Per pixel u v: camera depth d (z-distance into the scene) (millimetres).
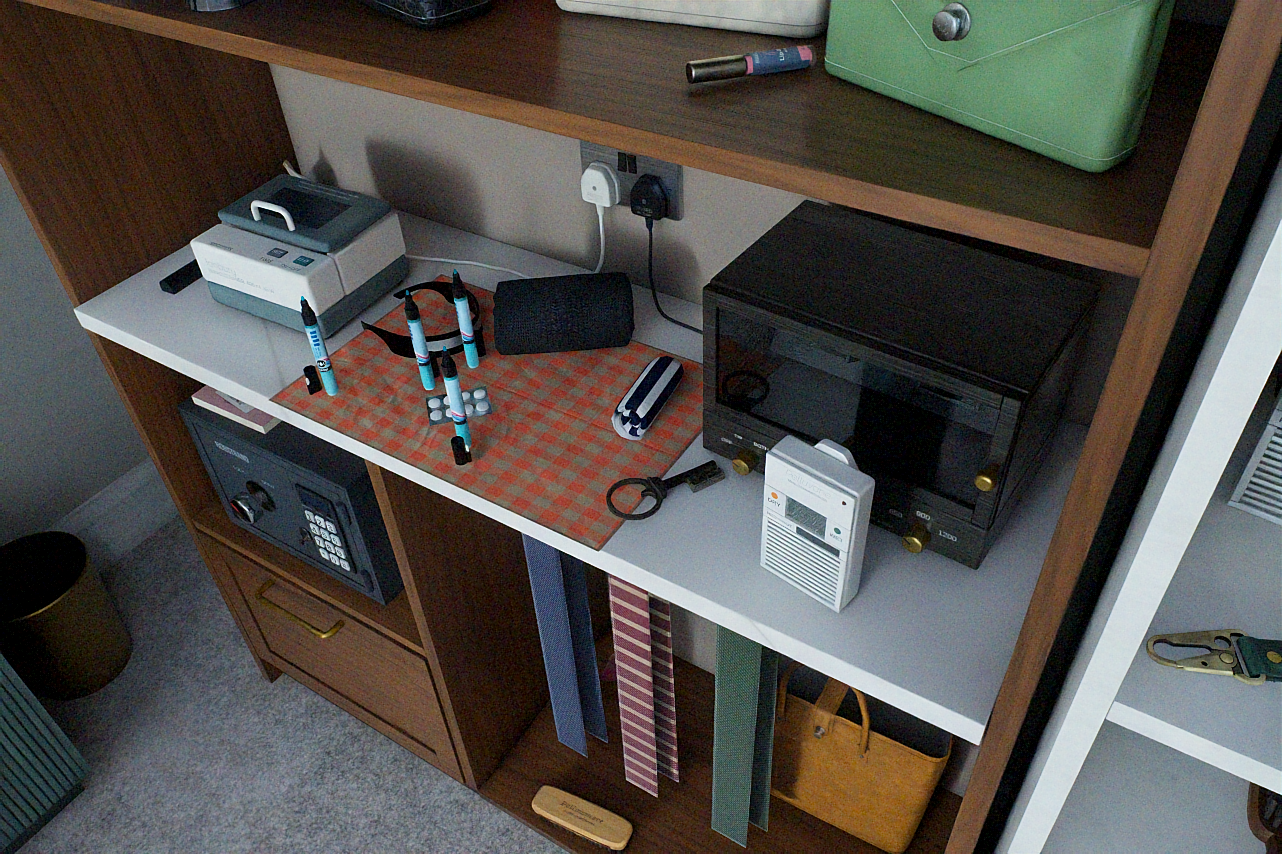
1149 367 562
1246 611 584
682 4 831
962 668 854
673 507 1012
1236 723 529
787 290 919
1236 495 638
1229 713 534
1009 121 644
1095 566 1230
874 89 721
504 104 752
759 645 1172
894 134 674
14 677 1526
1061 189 607
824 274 936
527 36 842
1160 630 576
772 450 853
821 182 642
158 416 1513
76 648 1853
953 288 910
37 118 1221
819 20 801
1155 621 581
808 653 884
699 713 1750
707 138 681
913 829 1493
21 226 1807
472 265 1380
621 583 1259
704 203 1185
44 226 1271
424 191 1453
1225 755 522
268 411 1195
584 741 1609
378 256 1285
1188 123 668
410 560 1274
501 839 1685
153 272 1401
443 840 1688
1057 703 851
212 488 1650
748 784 1391
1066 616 1304
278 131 1529
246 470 1462
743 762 1362
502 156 1323
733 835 1514
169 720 1889
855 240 980
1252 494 631
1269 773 513
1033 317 871
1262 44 443
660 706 1483
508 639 1572
